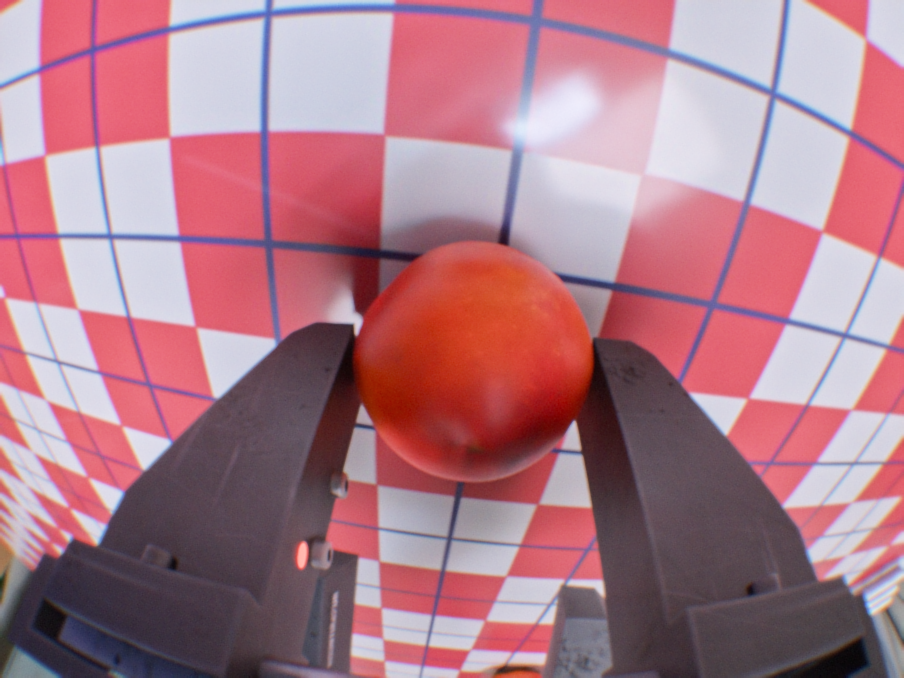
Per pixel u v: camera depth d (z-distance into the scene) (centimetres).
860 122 8.1
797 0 6.7
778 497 17.0
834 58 7.3
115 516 6.1
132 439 18.5
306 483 7.6
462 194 11.2
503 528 18.8
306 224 11.9
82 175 11.1
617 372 9.9
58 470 22.3
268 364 9.7
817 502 17.3
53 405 18.2
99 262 13.0
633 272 11.9
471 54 9.2
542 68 9.2
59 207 11.8
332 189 11.3
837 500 17.2
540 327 8.7
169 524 6.2
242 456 7.6
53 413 18.6
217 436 7.9
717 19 7.7
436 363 8.5
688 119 9.3
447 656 30.1
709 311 12.3
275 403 8.7
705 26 7.9
